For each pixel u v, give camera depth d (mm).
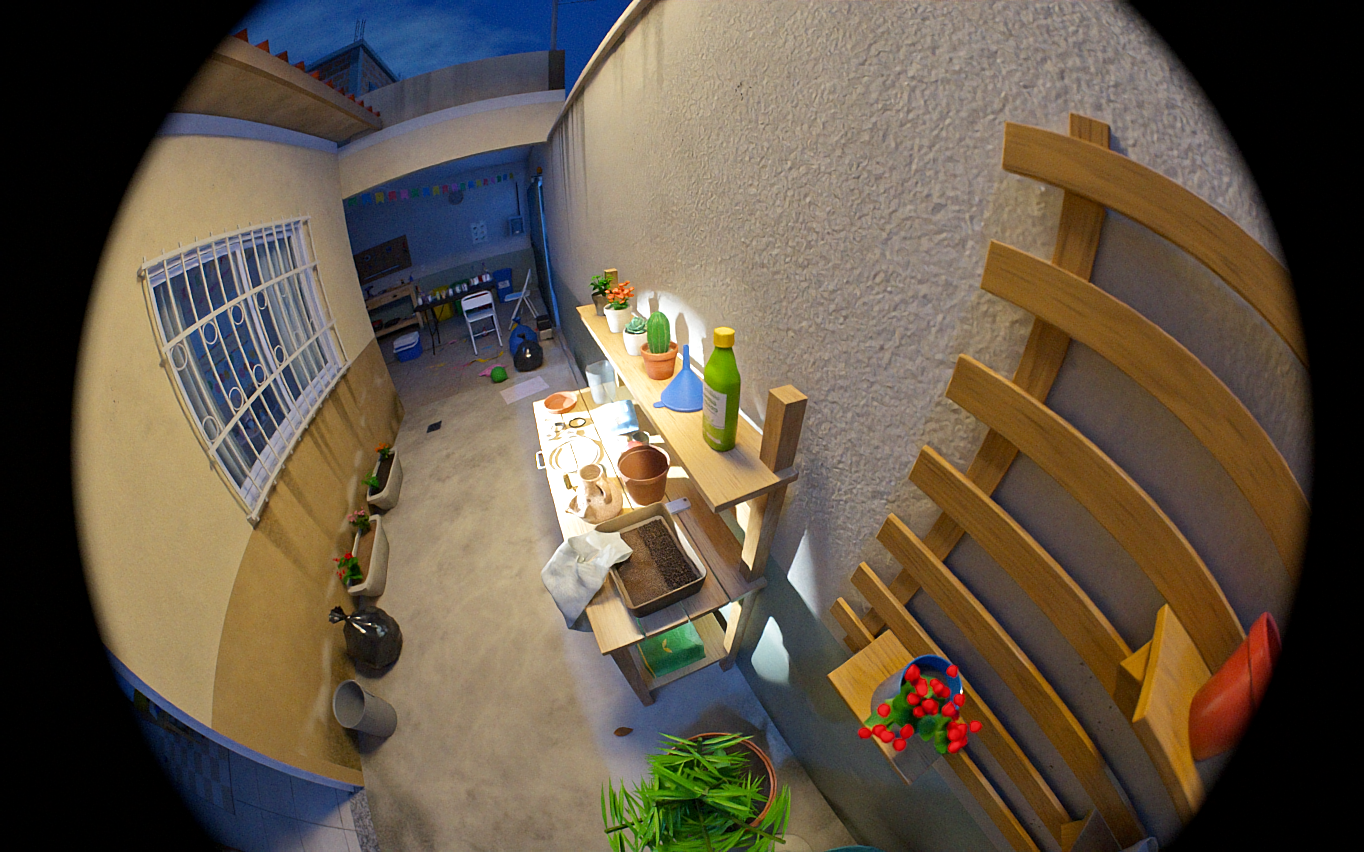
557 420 1388
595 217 1469
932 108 200
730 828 665
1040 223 171
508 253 5754
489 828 715
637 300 1230
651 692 1308
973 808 290
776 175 449
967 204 230
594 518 916
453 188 3490
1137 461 141
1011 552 269
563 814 842
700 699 1286
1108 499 162
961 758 321
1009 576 292
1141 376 118
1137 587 135
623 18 540
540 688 1276
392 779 736
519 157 4408
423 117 1548
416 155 1745
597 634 738
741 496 568
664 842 454
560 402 1478
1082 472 186
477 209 4941
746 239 577
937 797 383
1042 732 213
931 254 295
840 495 561
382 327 4928
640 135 794
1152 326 97
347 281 1877
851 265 401
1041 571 234
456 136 1829
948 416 343
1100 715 137
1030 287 194
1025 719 245
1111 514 159
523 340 3431
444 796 771
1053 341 196
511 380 3420
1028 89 101
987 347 274
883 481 465
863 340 429
